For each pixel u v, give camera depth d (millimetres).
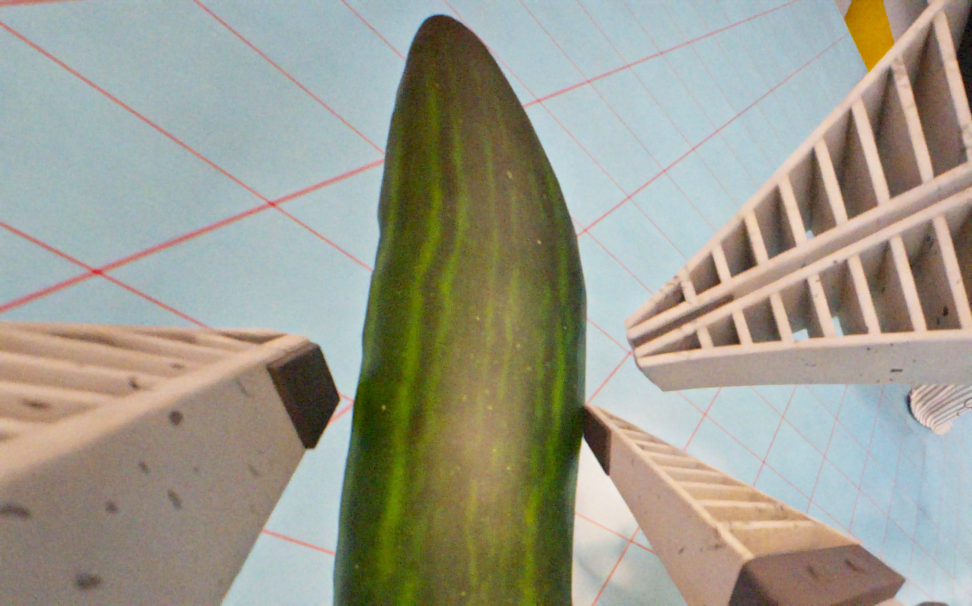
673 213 221
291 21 121
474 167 65
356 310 119
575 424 79
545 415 70
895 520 344
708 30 280
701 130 253
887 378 72
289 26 120
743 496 67
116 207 92
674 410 196
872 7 647
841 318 71
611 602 156
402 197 60
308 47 122
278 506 101
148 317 92
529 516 66
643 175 211
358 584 51
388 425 54
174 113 101
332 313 115
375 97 132
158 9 102
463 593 58
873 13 647
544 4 187
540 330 71
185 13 105
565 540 74
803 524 60
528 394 67
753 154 292
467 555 58
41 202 85
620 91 210
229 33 111
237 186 106
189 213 100
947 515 435
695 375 70
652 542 63
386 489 53
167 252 96
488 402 62
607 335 177
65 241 87
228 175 105
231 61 110
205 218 101
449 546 57
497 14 169
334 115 124
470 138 65
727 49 294
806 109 372
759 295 61
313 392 51
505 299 66
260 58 114
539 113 174
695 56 264
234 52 111
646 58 229
